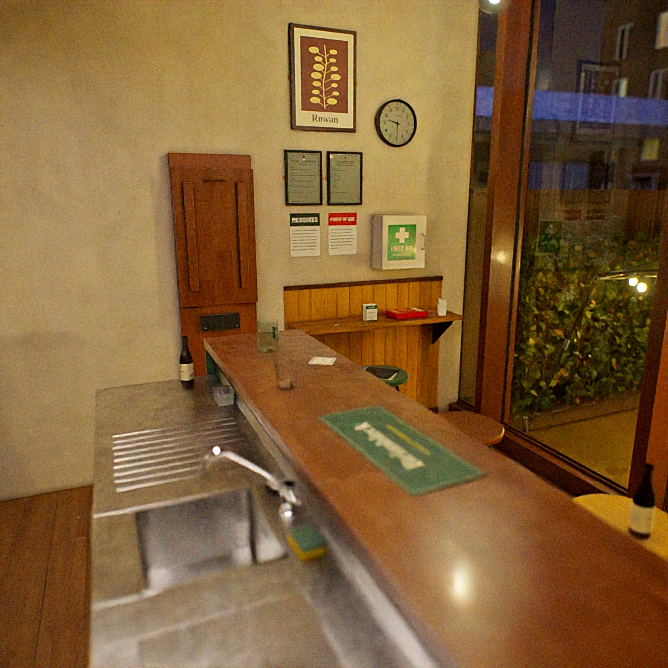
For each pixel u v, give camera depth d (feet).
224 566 5.024
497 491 3.884
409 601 2.823
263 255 11.398
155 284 10.674
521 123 11.182
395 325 11.895
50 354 10.208
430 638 2.645
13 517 9.894
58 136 9.494
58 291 10.028
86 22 9.290
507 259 11.808
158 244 10.533
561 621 2.678
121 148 9.920
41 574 8.367
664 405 8.510
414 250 12.181
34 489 10.626
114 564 4.052
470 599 2.830
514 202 11.549
